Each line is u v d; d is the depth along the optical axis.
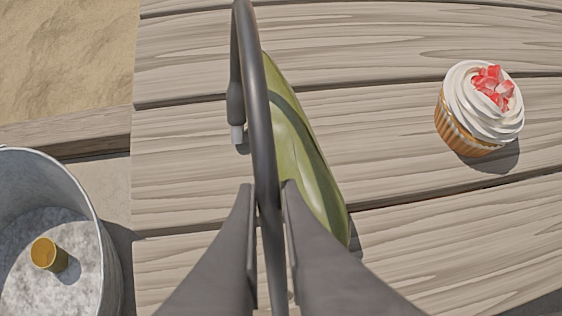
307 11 0.325
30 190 0.939
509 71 0.316
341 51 0.306
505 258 0.237
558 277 0.231
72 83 1.228
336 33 0.315
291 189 0.116
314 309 0.066
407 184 0.258
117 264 0.896
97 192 1.061
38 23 1.357
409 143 0.272
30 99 1.189
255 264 0.088
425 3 0.345
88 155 1.112
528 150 0.278
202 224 0.239
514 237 0.244
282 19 0.318
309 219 0.097
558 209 0.256
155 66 0.288
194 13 0.316
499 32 0.339
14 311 0.866
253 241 0.092
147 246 0.226
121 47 1.310
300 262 0.081
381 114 0.282
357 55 0.306
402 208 0.249
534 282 0.229
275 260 0.125
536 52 0.333
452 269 0.232
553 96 0.308
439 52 0.316
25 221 0.989
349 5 0.333
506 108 0.243
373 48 0.311
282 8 0.325
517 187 0.262
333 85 0.297
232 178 0.251
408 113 0.284
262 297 0.218
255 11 0.321
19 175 0.879
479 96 0.234
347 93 0.288
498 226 0.247
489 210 0.253
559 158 0.278
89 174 1.083
